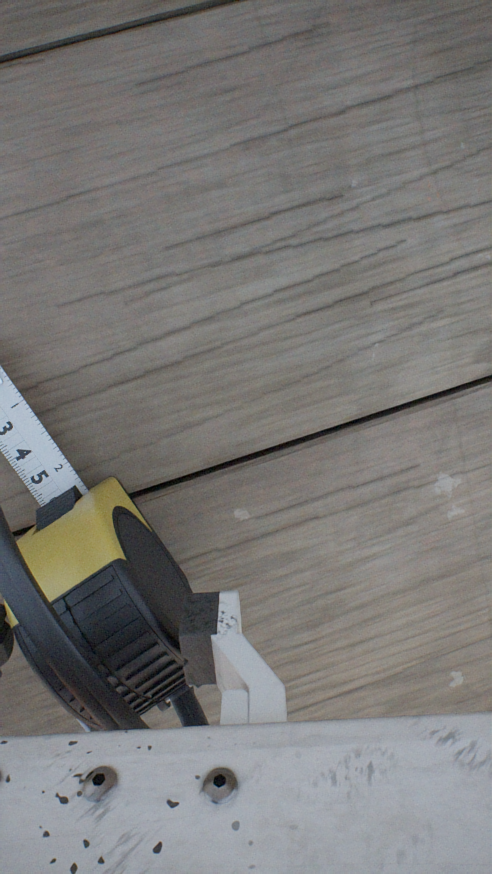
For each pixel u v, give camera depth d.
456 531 0.222
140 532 0.189
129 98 0.198
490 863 0.086
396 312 0.213
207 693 0.217
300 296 0.209
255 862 0.088
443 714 0.110
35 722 0.211
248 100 0.202
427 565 0.222
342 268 0.210
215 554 0.213
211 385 0.208
